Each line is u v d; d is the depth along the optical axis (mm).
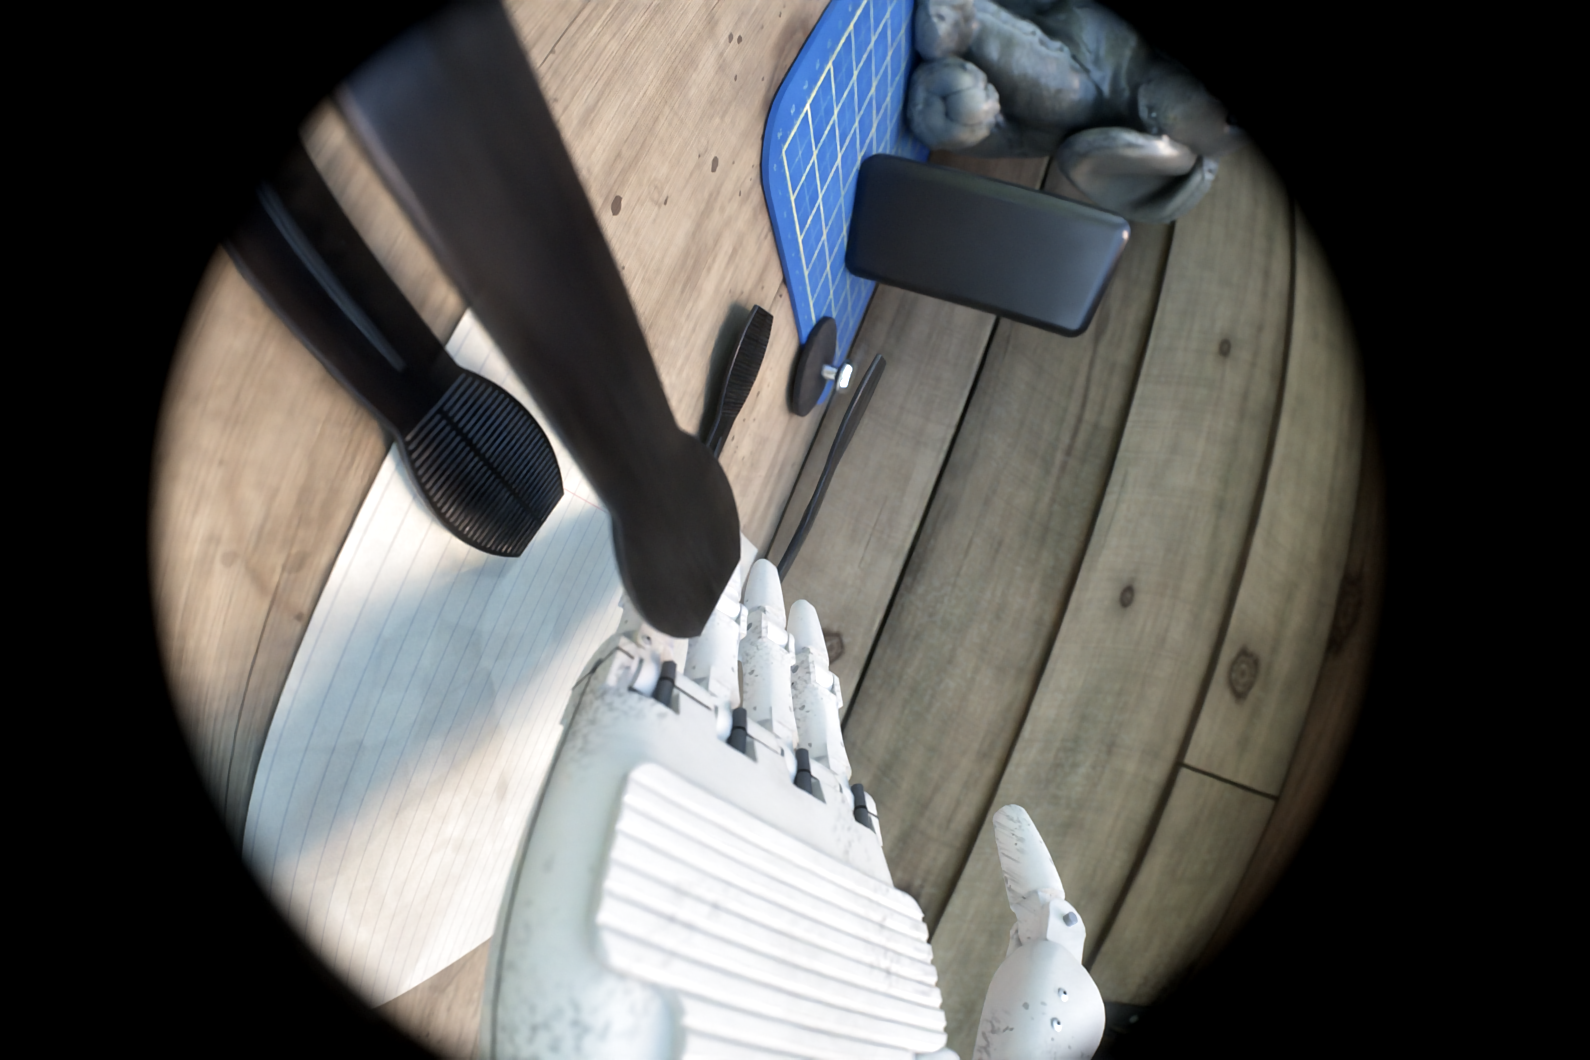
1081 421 433
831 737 144
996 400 443
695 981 59
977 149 335
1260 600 379
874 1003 75
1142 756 385
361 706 108
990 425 441
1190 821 365
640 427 71
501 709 159
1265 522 386
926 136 307
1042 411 437
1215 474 405
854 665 392
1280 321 413
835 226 278
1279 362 409
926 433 409
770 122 176
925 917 397
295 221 63
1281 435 392
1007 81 274
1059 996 95
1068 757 392
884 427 416
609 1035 52
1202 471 407
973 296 294
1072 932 114
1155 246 444
